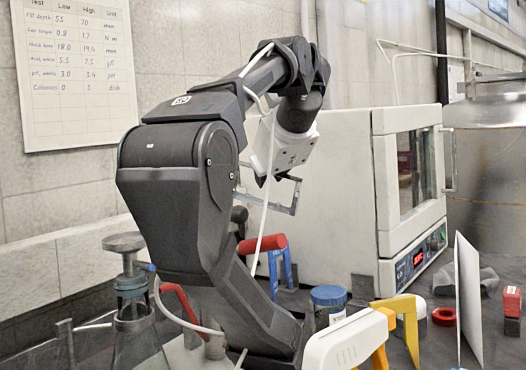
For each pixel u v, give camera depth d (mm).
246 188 1105
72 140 794
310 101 638
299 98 635
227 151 374
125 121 883
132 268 616
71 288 740
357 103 1743
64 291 730
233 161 381
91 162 830
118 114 871
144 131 372
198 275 372
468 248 731
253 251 682
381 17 1952
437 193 1172
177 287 685
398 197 946
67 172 792
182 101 412
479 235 1815
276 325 480
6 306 659
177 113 386
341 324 386
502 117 1747
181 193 346
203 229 355
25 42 732
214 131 356
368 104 1825
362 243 941
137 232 653
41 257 701
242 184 1111
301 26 1398
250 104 460
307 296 997
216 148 358
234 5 1164
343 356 365
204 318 741
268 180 600
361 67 1778
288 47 565
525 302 901
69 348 599
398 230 942
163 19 973
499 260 1142
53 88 768
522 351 729
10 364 692
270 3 1292
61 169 783
